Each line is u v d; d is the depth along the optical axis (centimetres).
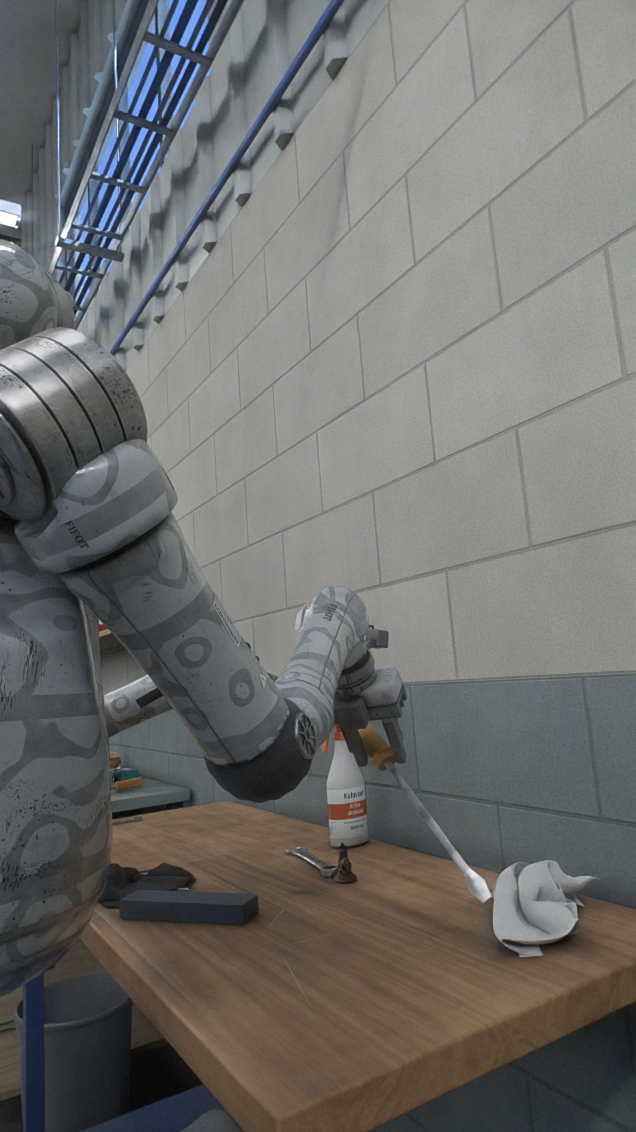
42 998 162.4
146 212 286.5
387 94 146.4
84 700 50.3
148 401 278.3
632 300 96.5
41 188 486.8
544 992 70.3
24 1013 161.6
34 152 495.8
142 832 163.9
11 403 39.7
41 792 48.1
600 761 99.1
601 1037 97.9
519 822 111.4
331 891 108.4
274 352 187.1
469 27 125.6
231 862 130.5
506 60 117.7
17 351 42.4
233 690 53.2
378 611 144.7
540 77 111.4
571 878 94.3
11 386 40.2
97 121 382.6
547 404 108.6
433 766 129.1
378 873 116.3
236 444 206.3
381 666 143.4
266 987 76.1
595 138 102.3
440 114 131.8
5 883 46.9
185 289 245.8
